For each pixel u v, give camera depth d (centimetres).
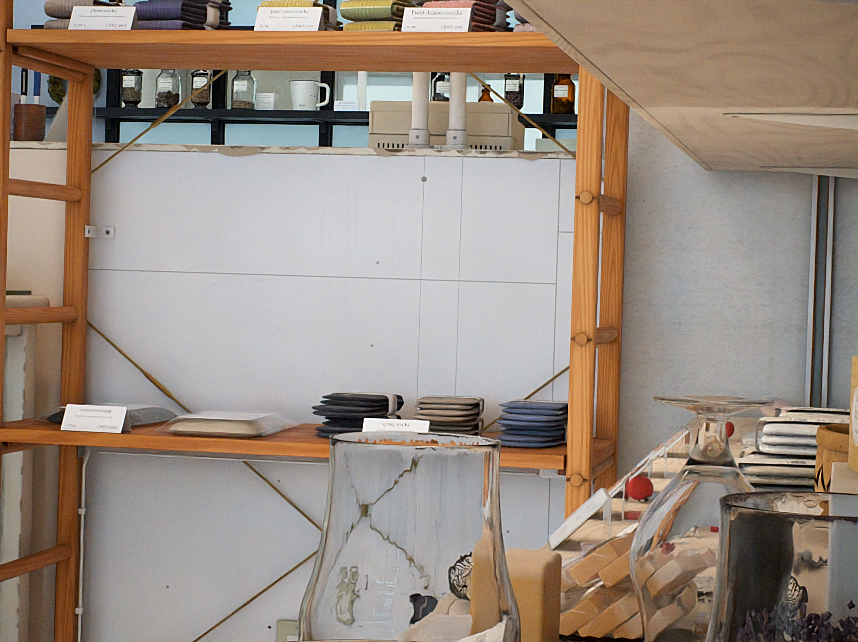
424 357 315.9
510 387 313.2
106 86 730.3
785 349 312.5
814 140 241.8
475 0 288.5
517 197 312.5
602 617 109.9
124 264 325.6
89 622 327.8
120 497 326.4
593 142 271.8
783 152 265.2
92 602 327.7
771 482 185.9
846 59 155.2
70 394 321.7
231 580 322.8
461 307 314.5
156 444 285.0
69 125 321.0
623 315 317.5
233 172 321.6
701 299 315.0
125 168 325.3
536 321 312.2
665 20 135.4
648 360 316.8
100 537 327.2
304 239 319.5
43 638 329.5
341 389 318.6
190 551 324.1
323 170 318.6
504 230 313.0
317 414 290.8
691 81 175.8
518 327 312.8
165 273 324.2
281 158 320.0
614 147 303.5
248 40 281.3
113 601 326.9
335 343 318.7
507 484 313.5
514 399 313.1
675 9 129.8
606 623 109.8
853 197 310.0
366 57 293.9
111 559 326.9
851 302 310.3
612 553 112.5
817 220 310.1
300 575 320.5
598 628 110.0
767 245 312.8
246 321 321.6
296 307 319.9
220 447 283.1
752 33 141.0
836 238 310.6
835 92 181.6
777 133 232.5
